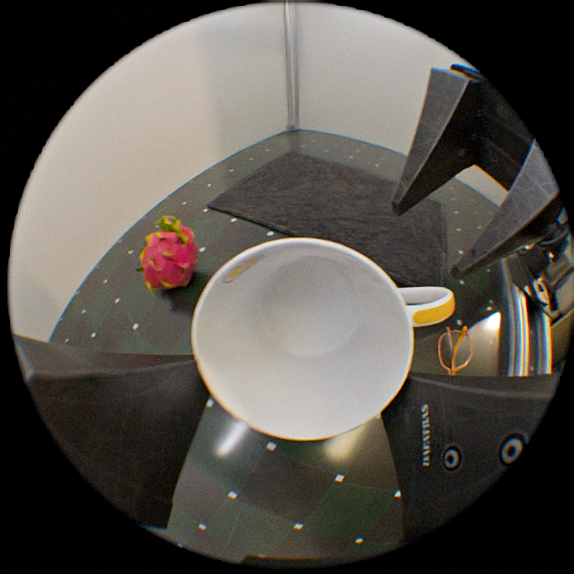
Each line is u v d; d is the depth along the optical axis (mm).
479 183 421
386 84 360
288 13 189
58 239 185
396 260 267
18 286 101
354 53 304
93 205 238
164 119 273
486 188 412
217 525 89
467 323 211
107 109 144
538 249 169
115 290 258
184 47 155
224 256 284
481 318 212
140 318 230
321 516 103
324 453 148
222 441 155
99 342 206
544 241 149
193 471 131
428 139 63
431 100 52
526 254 210
